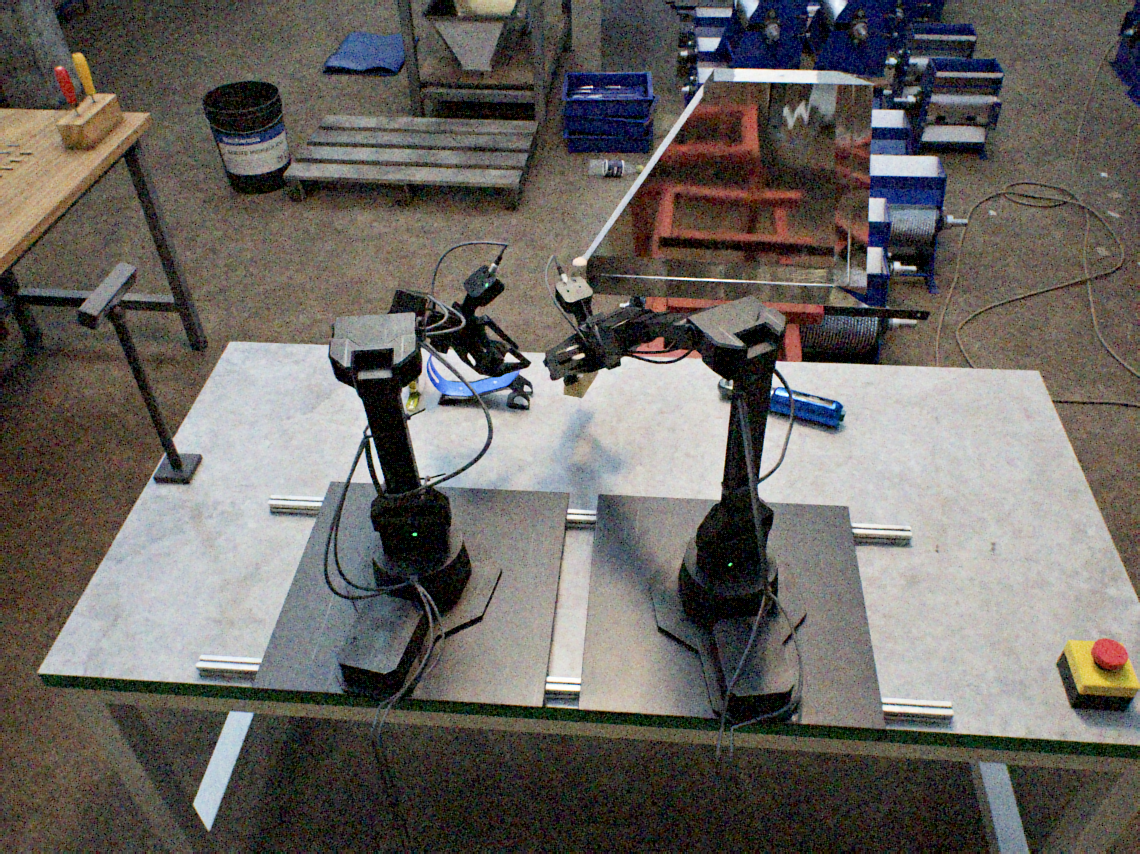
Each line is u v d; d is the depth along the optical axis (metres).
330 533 1.102
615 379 1.752
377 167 3.856
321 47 5.165
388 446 1.147
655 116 4.434
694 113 2.418
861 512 1.496
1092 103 4.436
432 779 2.034
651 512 1.469
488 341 1.413
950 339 3.131
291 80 4.840
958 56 4.239
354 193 3.950
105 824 1.976
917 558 1.425
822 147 2.438
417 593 1.296
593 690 1.240
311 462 1.607
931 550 1.436
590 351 1.439
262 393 1.744
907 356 3.069
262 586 1.413
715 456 1.596
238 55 5.106
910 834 1.925
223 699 1.332
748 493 1.201
